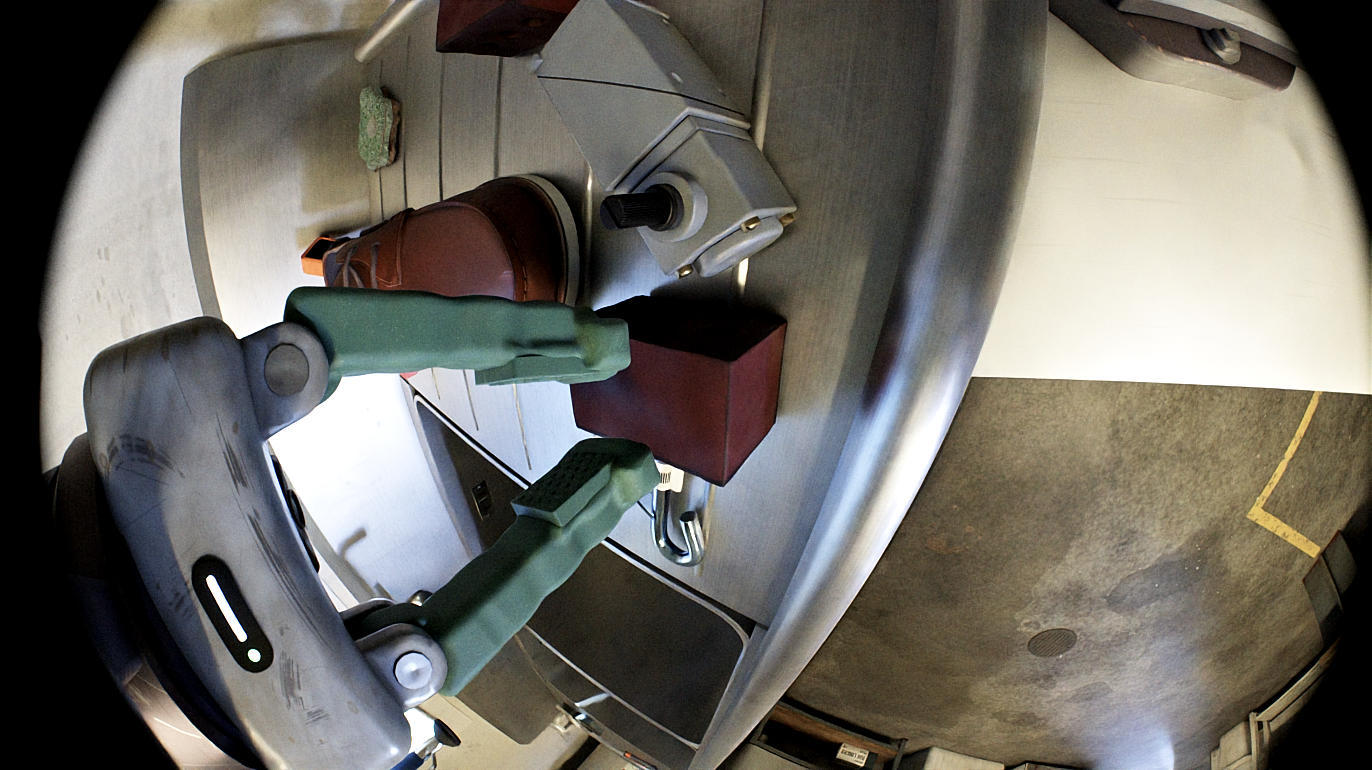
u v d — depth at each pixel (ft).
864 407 0.490
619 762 5.109
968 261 0.339
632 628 2.424
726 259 0.420
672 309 0.570
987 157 0.287
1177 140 0.279
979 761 4.741
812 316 0.524
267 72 0.532
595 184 0.610
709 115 0.375
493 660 2.758
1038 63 0.226
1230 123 0.179
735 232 0.402
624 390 0.505
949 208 0.331
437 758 2.413
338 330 0.187
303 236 0.981
